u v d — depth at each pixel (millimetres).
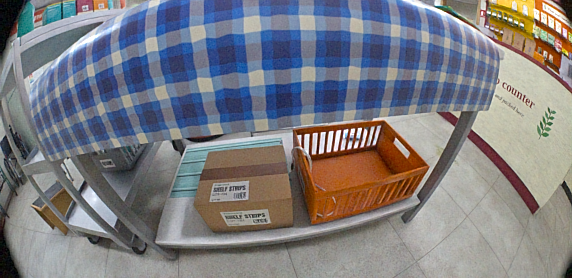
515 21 810
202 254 599
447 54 188
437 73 203
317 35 162
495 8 1128
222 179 495
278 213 483
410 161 584
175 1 125
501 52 212
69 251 375
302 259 603
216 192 457
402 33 169
